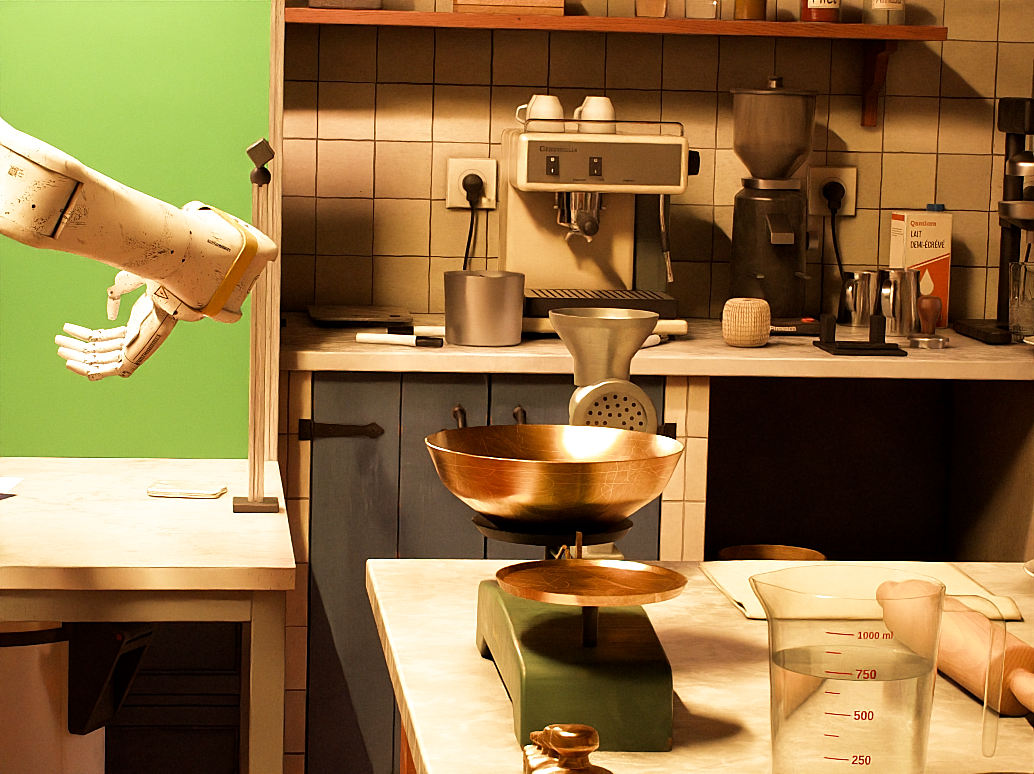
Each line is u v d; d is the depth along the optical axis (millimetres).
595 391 2491
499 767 1843
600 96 4651
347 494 4086
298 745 4126
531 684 1888
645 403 2497
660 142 4304
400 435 4087
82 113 3847
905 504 4789
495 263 4667
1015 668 2017
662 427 4120
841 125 4704
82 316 3883
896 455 4776
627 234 4447
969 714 2031
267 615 3131
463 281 4139
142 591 3111
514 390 4094
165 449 3921
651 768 1851
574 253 4442
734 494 4752
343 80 4599
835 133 4704
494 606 2070
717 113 4677
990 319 4602
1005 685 2018
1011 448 4397
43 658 3584
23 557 3134
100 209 2594
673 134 4673
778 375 4111
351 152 4615
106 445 3910
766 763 1873
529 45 4626
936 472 4788
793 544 4775
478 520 2162
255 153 3388
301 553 4089
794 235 4509
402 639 2240
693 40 4656
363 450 4080
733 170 4692
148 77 3851
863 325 4625
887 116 4711
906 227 4598
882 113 4709
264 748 3151
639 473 2077
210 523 3393
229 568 3110
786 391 4739
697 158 4365
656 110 4664
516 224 4425
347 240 4634
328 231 4628
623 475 2067
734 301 4241
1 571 3079
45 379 3888
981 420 4572
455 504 4106
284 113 4594
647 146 4300
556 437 2249
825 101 4695
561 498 2063
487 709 2007
